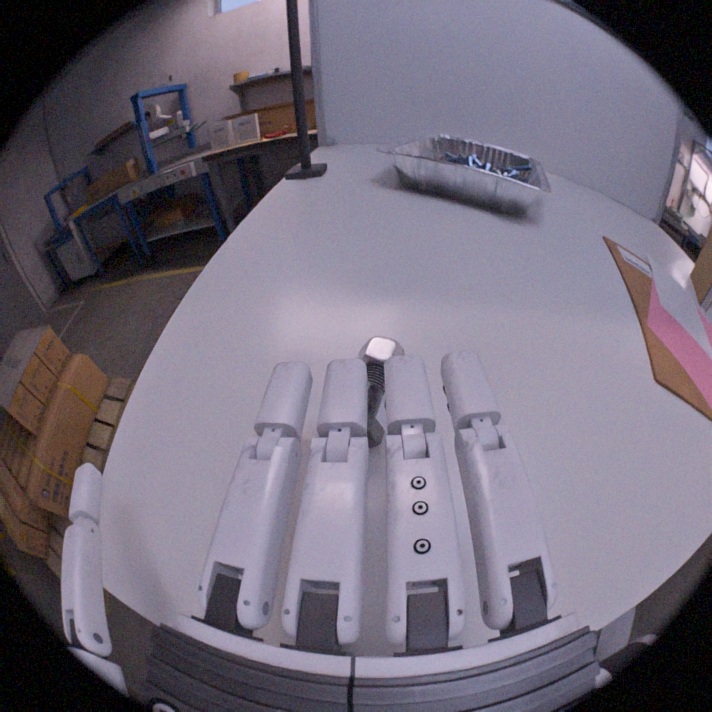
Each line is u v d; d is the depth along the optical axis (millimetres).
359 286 202
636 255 266
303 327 179
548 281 208
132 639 336
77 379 749
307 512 55
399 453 66
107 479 110
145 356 1222
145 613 63
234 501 57
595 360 153
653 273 233
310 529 51
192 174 1258
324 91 475
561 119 407
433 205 299
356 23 300
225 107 1357
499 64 337
